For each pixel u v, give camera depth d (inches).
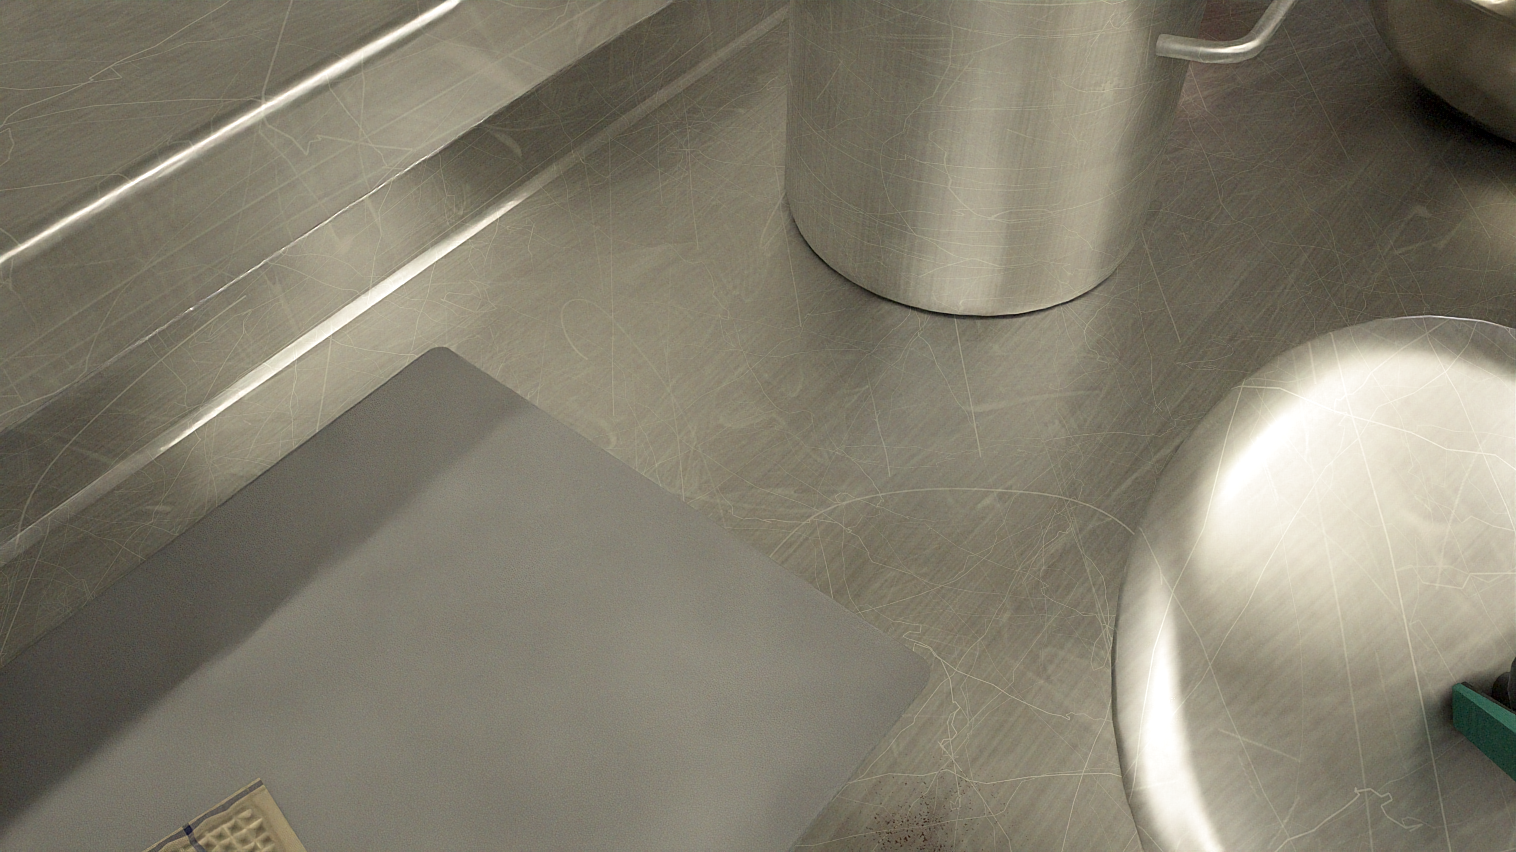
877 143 24.63
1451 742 13.01
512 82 11.83
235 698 21.01
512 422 24.89
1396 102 32.04
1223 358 26.27
